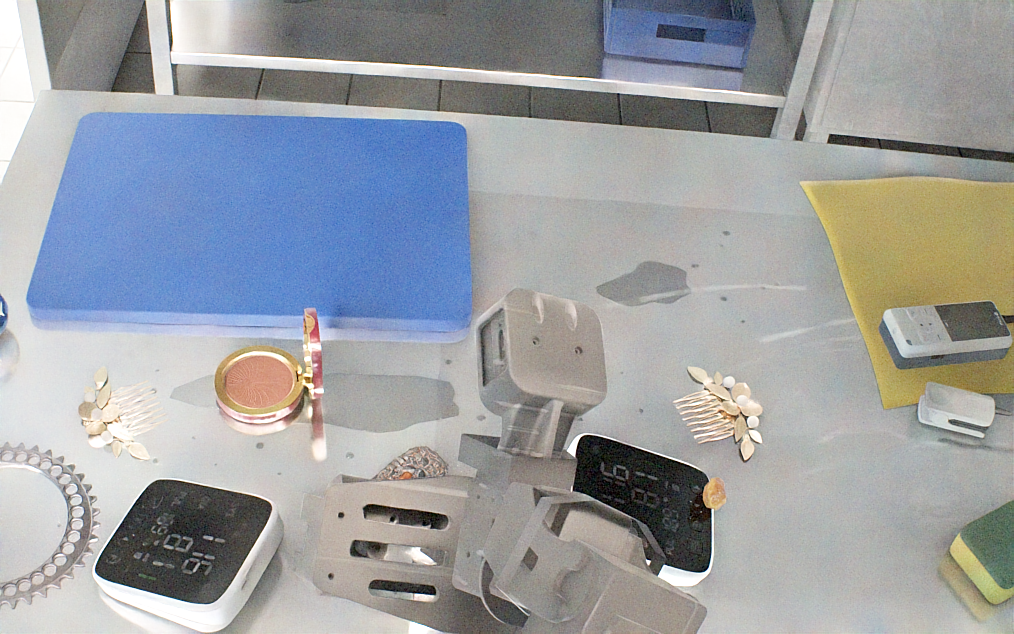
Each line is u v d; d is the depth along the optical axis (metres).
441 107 2.805
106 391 1.055
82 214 1.178
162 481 0.979
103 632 0.904
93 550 0.951
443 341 1.134
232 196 1.213
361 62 2.562
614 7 2.572
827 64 2.515
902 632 0.970
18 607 0.909
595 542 0.482
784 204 1.306
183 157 1.246
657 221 1.268
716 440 1.086
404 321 1.128
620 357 1.141
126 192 1.204
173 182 1.220
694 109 2.890
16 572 0.929
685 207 1.287
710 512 1.015
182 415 1.049
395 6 2.710
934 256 1.274
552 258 1.218
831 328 1.191
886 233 1.290
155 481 0.981
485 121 1.350
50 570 0.934
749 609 0.974
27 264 1.148
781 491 1.055
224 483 1.007
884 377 1.152
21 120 2.655
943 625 0.977
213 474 1.012
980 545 0.993
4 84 2.735
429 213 1.222
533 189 1.283
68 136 1.275
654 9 2.580
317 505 0.507
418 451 1.024
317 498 0.508
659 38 2.622
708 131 2.839
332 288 1.144
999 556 0.987
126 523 0.951
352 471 1.029
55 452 1.009
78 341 1.091
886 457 1.090
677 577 0.970
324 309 1.126
